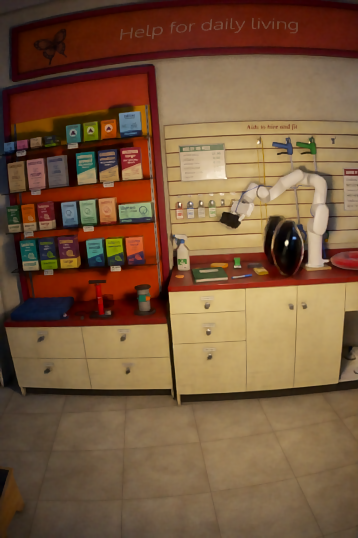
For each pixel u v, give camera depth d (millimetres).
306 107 2722
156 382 2834
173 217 2964
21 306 2929
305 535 1536
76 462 2202
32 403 2861
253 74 2689
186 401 2819
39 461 2200
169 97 2771
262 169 2839
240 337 2606
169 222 2996
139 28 2628
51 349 2825
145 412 2719
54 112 2817
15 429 2523
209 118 2793
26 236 2780
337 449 2117
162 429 2513
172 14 2587
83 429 2539
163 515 1773
